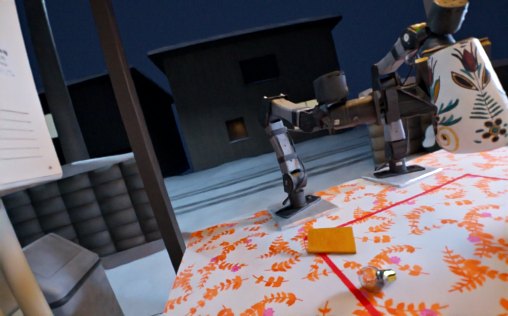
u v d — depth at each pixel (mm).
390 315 283
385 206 609
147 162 1119
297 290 384
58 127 2475
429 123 2865
